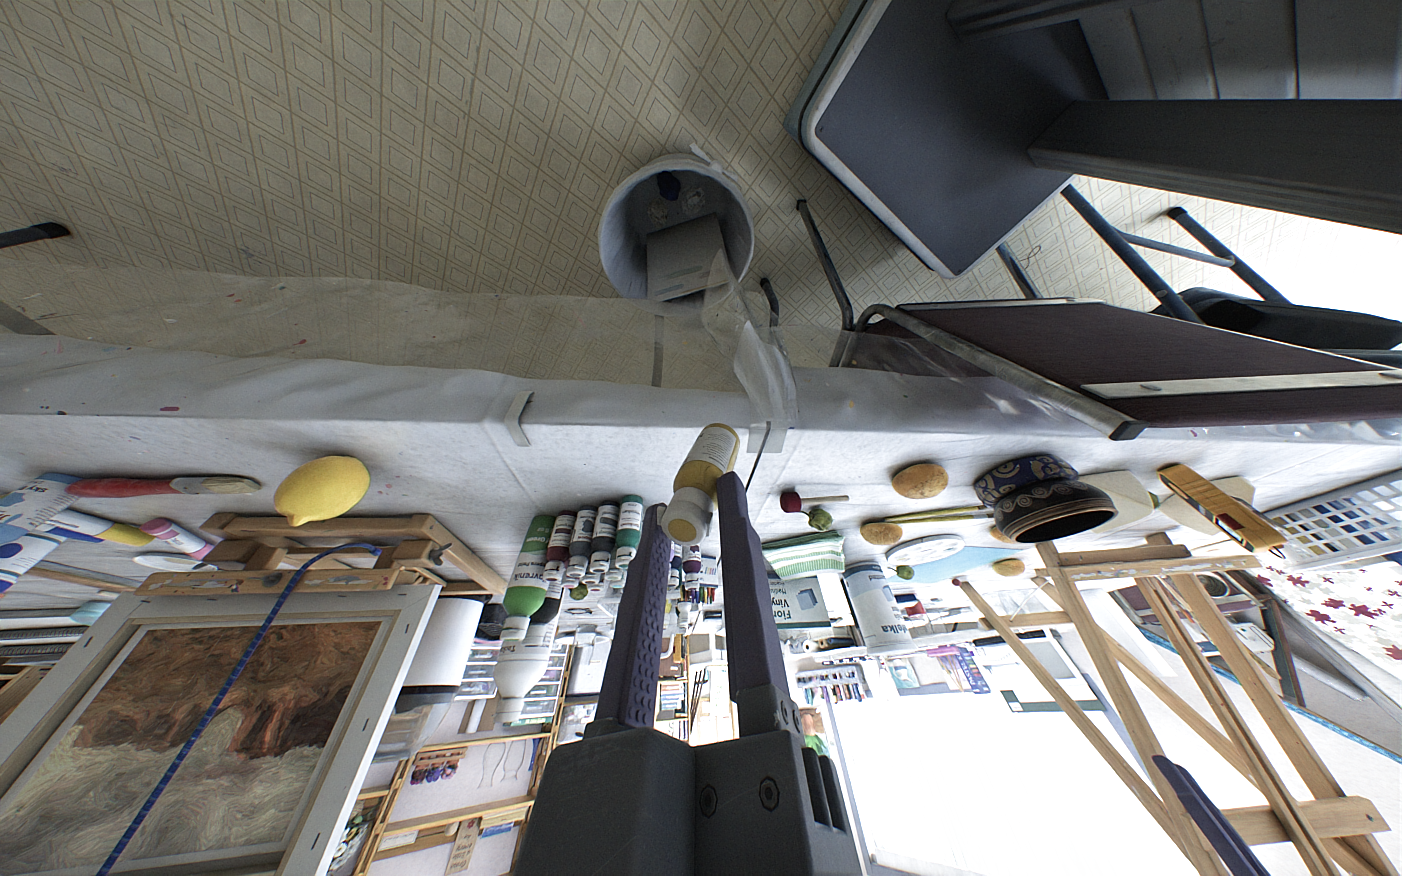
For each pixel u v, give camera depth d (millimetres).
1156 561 661
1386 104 290
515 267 877
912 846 2659
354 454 354
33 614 659
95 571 542
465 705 2456
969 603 1320
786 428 372
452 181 727
